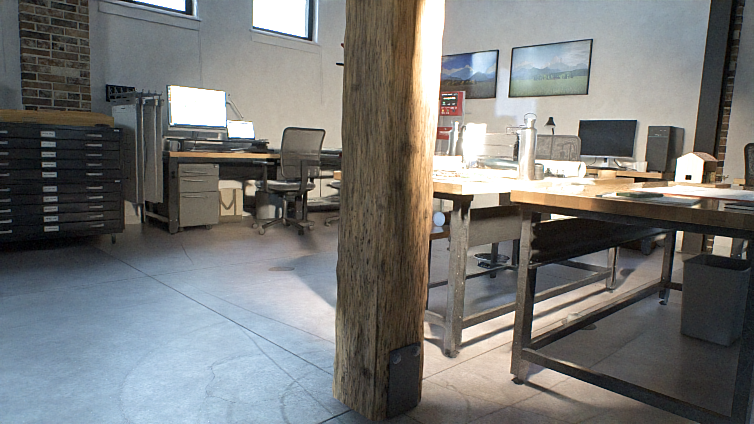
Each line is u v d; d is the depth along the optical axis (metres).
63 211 3.942
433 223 3.074
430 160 1.724
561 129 6.033
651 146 4.860
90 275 3.283
